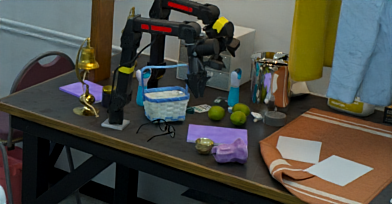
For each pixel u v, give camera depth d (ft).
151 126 12.398
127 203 15.747
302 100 13.498
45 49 16.987
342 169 11.187
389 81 11.024
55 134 12.833
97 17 13.644
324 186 10.741
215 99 13.459
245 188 10.868
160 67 12.386
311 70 11.486
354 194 10.558
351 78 10.737
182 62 14.146
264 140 11.945
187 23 11.567
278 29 13.937
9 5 17.303
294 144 11.882
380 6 10.423
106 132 12.160
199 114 12.866
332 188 10.689
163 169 11.783
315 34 11.312
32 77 15.245
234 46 12.458
